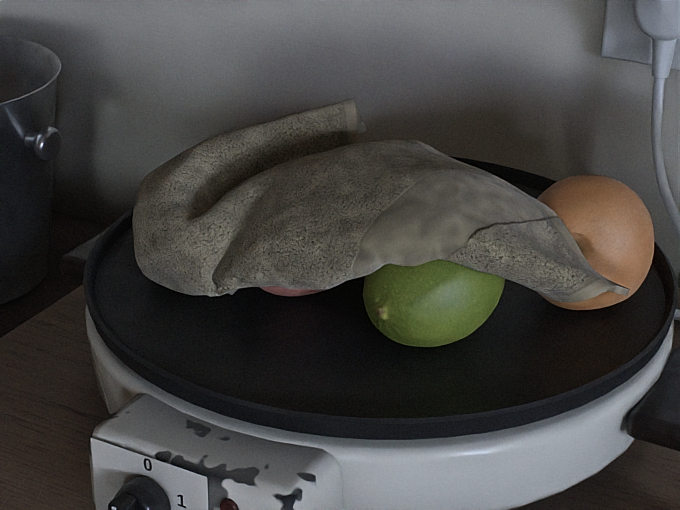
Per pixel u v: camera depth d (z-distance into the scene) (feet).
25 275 3.329
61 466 2.409
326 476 2.076
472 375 2.226
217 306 2.415
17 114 3.111
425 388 2.191
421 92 3.185
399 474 2.109
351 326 2.359
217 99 3.462
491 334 2.340
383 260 2.185
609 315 2.401
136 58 3.532
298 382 2.203
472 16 3.054
